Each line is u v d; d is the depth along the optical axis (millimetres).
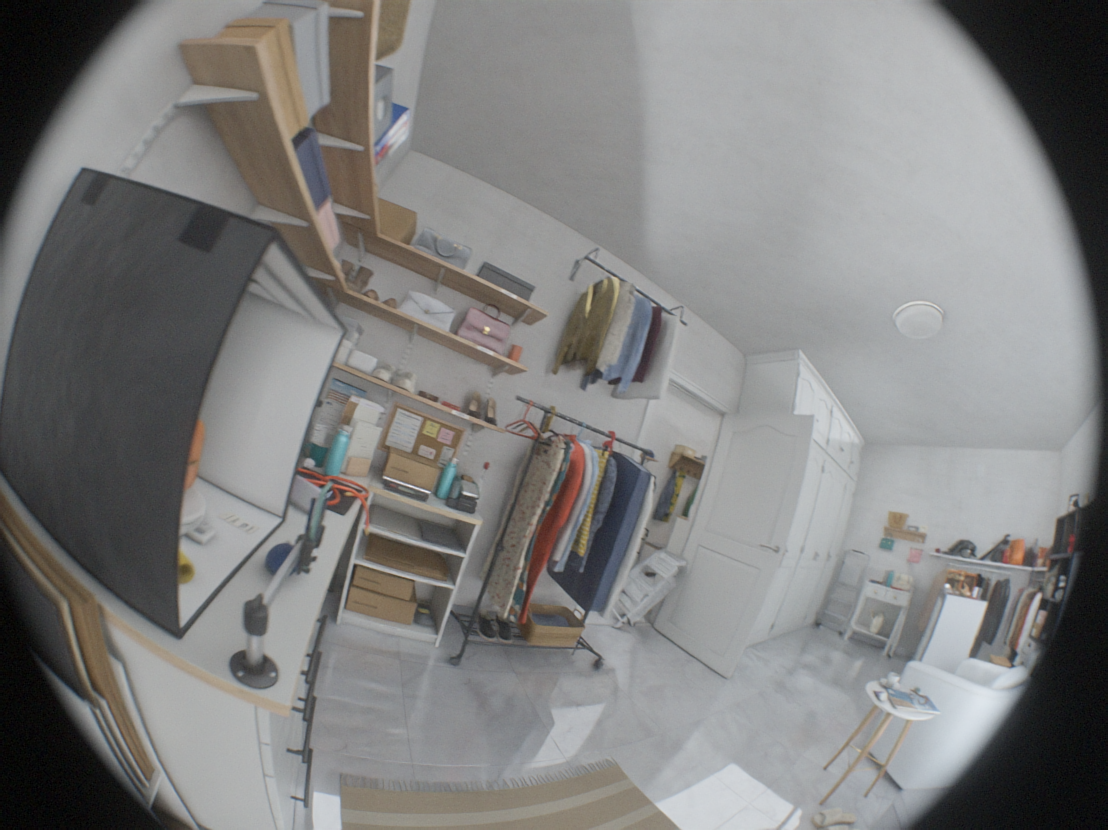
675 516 4754
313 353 672
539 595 2044
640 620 2558
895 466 2812
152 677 126
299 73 337
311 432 1262
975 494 1546
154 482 190
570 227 2157
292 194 615
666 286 2421
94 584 112
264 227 241
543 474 1620
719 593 2068
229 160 462
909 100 340
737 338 2683
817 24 346
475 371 1908
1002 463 1244
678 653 1995
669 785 685
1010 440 1095
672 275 2255
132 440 178
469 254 1688
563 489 1629
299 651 302
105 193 119
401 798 462
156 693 120
